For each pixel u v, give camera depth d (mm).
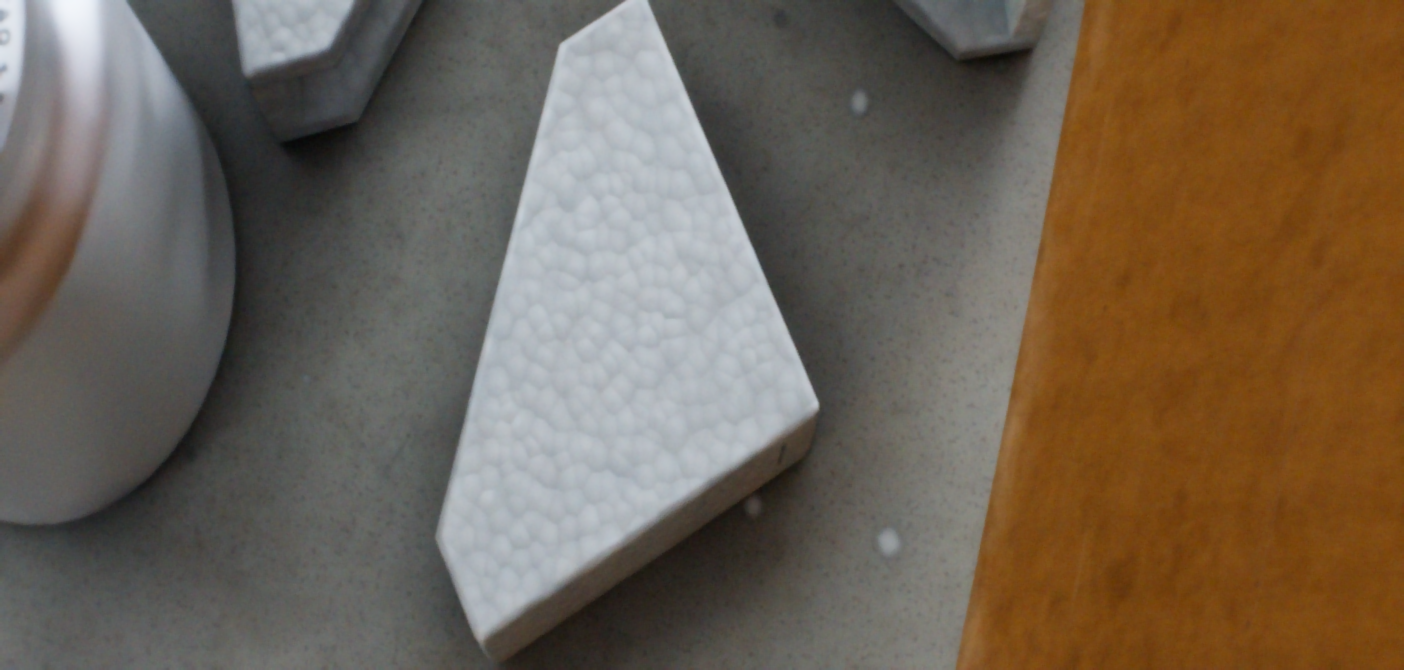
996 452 546
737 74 559
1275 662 271
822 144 557
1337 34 294
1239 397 295
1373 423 264
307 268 550
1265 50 311
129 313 465
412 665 536
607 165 507
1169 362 315
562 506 495
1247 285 300
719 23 561
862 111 558
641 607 539
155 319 482
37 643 535
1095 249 345
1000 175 556
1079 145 360
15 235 417
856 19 561
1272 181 301
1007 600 344
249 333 547
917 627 539
